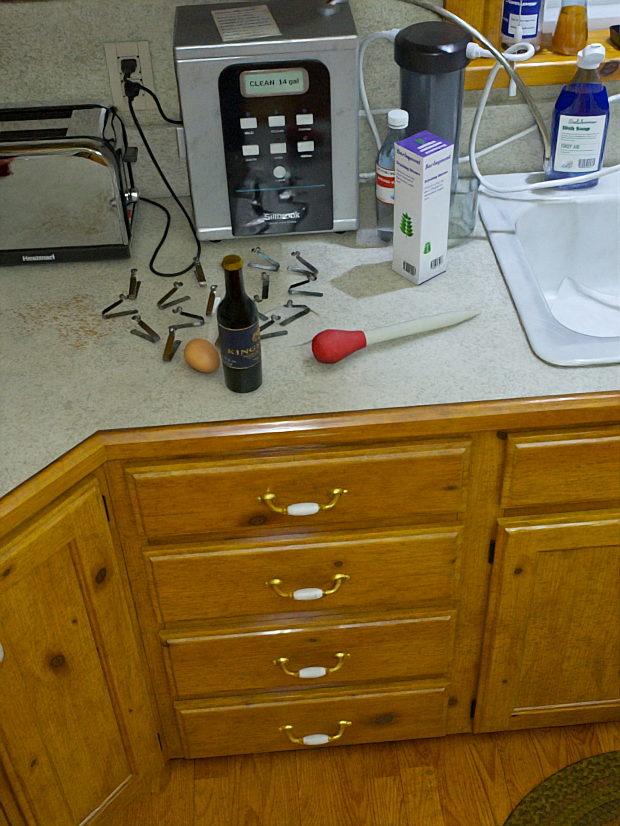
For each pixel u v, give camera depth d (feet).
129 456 4.613
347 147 5.350
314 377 4.801
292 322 5.121
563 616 5.679
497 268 5.412
